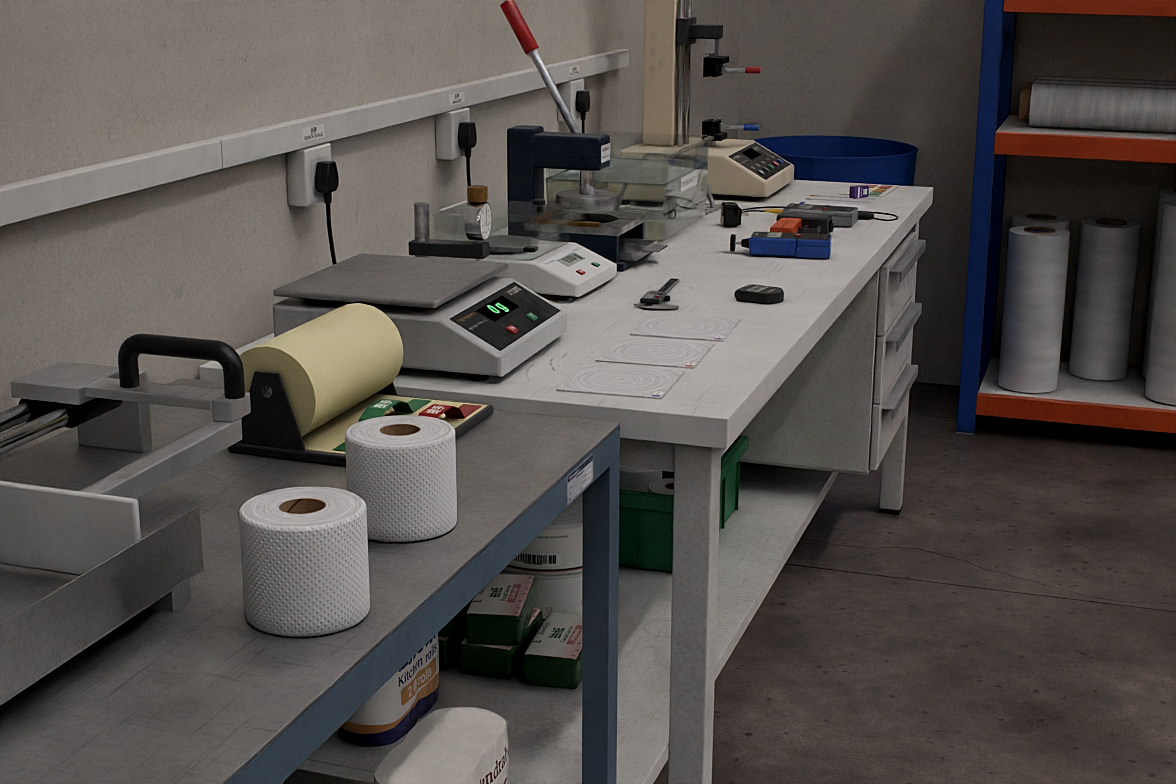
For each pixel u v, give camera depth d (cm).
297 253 249.2
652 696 264.0
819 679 310.6
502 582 279.4
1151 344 450.5
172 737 120.5
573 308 257.9
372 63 267.2
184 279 219.8
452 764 186.8
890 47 491.5
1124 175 479.1
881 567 365.4
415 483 157.6
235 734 121.0
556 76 343.7
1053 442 455.1
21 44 182.9
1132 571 363.0
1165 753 281.8
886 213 344.3
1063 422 452.4
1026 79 481.0
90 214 198.4
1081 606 344.1
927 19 485.8
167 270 215.7
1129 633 330.7
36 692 127.4
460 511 167.9
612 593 202.0
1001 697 303.1
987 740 286.8
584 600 201.9
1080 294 470.8
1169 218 437.9
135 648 135.4
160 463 156.7
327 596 137.2
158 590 139.6
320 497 142.4
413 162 286.1
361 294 218.0
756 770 276.7
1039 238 446.7
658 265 291.2
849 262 294.5
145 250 210.4
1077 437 459.7
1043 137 434.0
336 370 186.7
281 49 238.6
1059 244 447.8
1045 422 473.7
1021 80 481.6
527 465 182.4
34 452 186.2
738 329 244.7
